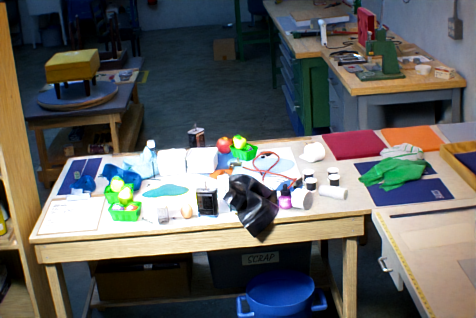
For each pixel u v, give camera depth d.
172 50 8.906
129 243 2.372
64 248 2.366
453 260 1.983
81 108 4.589
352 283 2.503
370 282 3.316
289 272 2.806
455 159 2.592
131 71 5.511
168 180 2.742
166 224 2.373
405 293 3.193
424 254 2.034
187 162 2.770
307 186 2.528
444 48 3.650
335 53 4.031
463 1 3.268
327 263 3.139
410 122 3.820
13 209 2.298
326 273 3.026
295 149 2.965
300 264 2.942
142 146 5.456
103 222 2.422
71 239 2.343
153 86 7.218
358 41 4.107
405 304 3.105
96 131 5.399
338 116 3.964
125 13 10.056
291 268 2.948
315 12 5.259
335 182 2.531
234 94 6.673
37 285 2.479
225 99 6.532
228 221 2.359
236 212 2.422
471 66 3.267
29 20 10.362
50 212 2.525
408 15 4.280
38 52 9.695
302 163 2.807
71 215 2.487
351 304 2.537
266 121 5.809
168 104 6.526
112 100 4.722
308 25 5.030
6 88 2.316
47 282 2.623
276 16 5.561
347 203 2.419
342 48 4.165
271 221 2.351
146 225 2.376
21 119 2.478
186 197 2.573
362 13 3.917
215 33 9.799
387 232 2.189
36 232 2.380
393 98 3.380
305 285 2.767
